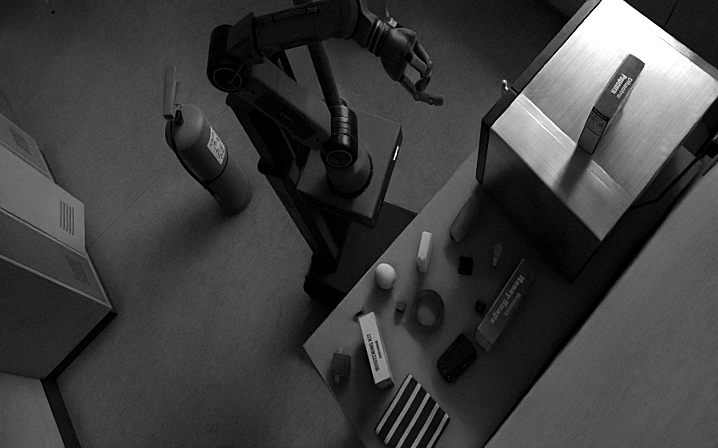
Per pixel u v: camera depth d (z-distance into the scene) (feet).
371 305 4.524
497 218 4.603
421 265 4.353
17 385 7.198
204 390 7.567
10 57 10.831
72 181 9.377
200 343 7.836
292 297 7.838
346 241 7.085
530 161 3.707
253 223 8.406
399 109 8.684
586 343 2.298
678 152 4.527
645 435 0.625
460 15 9.155
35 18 11.130
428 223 4.700
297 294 7.841
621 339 1.392
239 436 7.246
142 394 7.712
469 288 4.427
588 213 3.500
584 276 4.294
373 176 4.947
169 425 7.474
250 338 7.725
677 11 6.546
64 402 7.886
